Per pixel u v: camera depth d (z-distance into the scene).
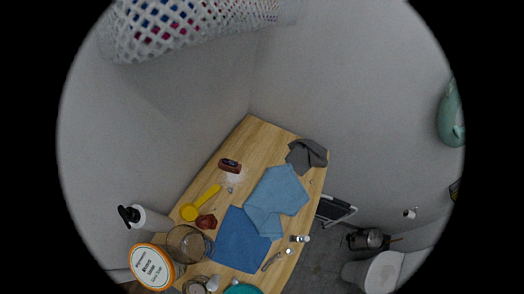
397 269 0.378
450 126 0.151
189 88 0.228
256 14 0.094
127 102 0.125
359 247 0.778
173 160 0.270
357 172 0.537
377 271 0.416
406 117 0.281
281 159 0.453
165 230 0.235
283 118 0.527
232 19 0.076
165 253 0.167
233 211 0.328
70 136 0.055
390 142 0.365
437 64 0.123
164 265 0.146
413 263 0.315
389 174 0.449
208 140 0.384
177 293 0.503
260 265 0.255
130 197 0.172
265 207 0.346
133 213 0.151
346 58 0.283
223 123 0.426
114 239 0.128
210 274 0.222
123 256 0.144
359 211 0.756
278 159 0.452
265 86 0.461
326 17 0.230
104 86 0.084
